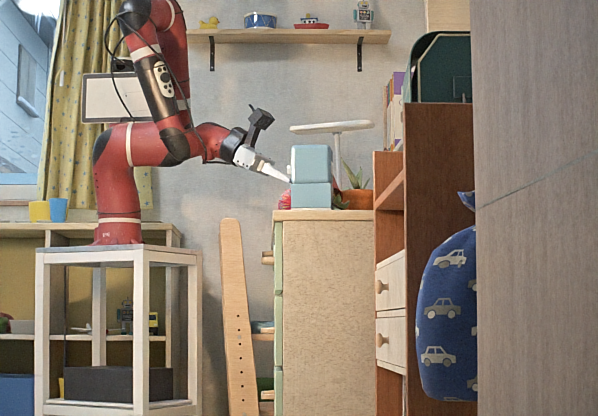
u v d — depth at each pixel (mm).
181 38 3315
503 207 1443
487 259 1533
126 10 3155
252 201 4228
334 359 2659
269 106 4271
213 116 4260
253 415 3156
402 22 4324
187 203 4219
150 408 3525
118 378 3296
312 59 4296
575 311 1131
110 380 3309
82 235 4031
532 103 1301
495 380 1476
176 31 3303
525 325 1328
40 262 3408
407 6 4332
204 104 4264
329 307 2672
